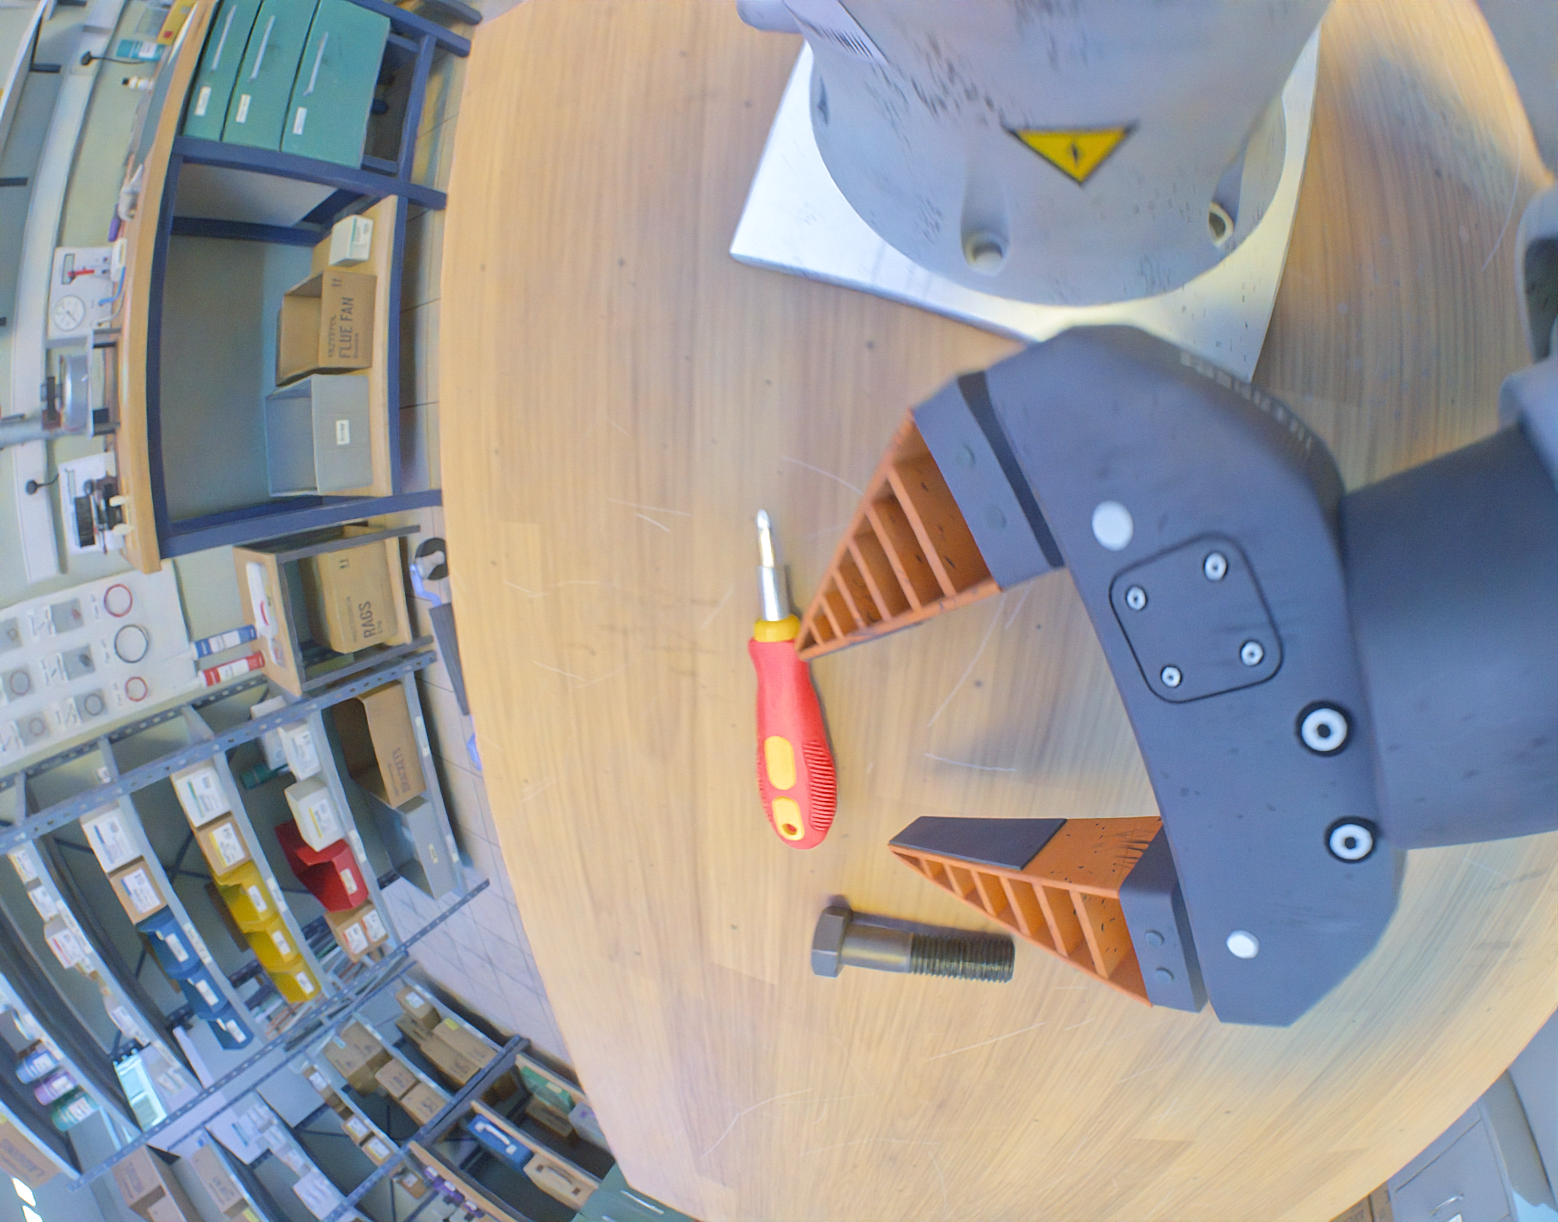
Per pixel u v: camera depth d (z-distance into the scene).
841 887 0.246
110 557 0.894
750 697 0.239
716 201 0.192
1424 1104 0.129
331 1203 1.155
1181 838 0.074
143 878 0.766
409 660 1.575
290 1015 2.404
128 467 0.656
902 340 0.182
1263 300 0.123
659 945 0.311
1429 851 0.133
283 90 0.684
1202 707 0.066
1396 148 0.088
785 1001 0.283
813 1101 0.305
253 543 1.298
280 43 0.611
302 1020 1.111
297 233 1.168
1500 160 0.062
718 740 0.252
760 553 0.209
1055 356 0.069
